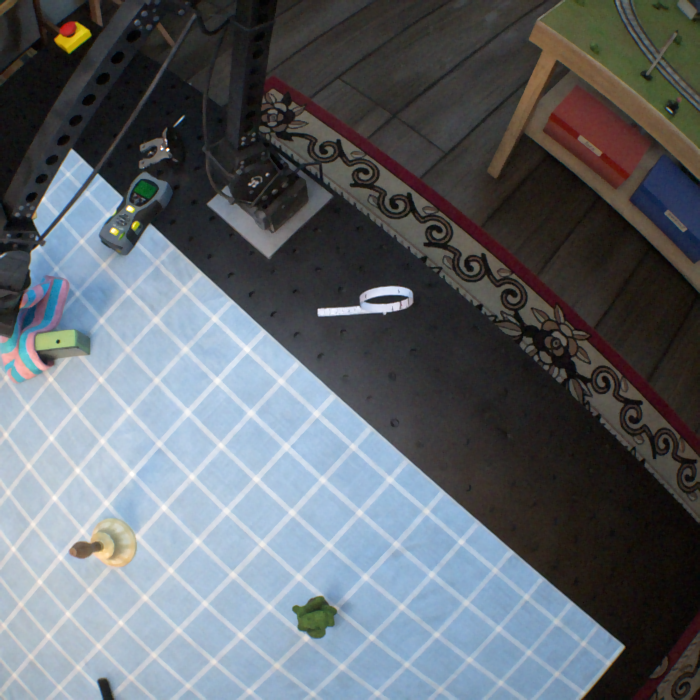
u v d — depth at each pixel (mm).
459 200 1847
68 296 886
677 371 1739
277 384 863
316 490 830
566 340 1743
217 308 887
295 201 878
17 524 798
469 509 830
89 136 959
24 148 955
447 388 869
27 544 792
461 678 768
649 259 1827
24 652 747
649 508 832
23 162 494
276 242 904
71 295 886
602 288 1794
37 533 797
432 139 1900
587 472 844
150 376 860
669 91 1087
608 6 1150
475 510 829
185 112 971
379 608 793
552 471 844
